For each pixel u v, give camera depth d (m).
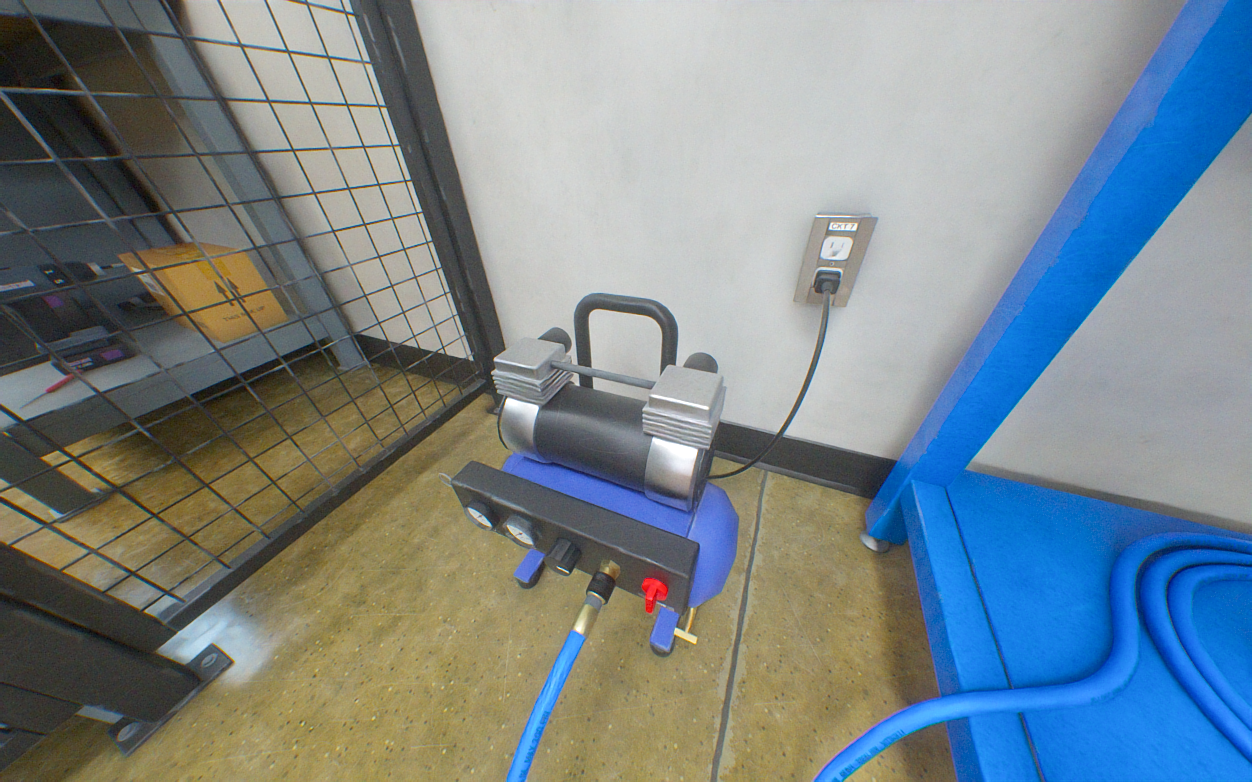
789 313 0.577
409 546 0.657
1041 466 0.551
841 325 0.555
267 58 0.712
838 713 0.447
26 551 0.680
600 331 0.757
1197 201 0.354
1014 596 0.370
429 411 0.987
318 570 0.626
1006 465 0.572
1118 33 0.321
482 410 0.981
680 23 0.436
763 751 0.422
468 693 0.478
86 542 0.691
